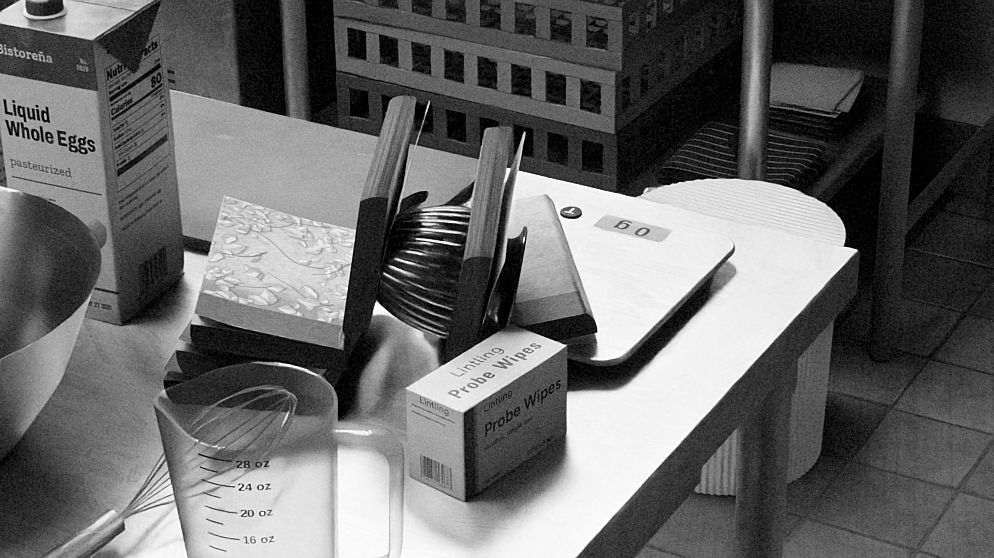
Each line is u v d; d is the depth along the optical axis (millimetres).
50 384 1541
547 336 1667
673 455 1579
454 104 3583
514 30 3470
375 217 1577
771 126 3701
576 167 3518
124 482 1558
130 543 1495
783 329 1726
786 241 1850
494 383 1528
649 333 1690
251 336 1602
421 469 1546
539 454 1580
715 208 3162
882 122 3715
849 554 3019
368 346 1713
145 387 1666
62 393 1661
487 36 3497
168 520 1517
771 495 1891
